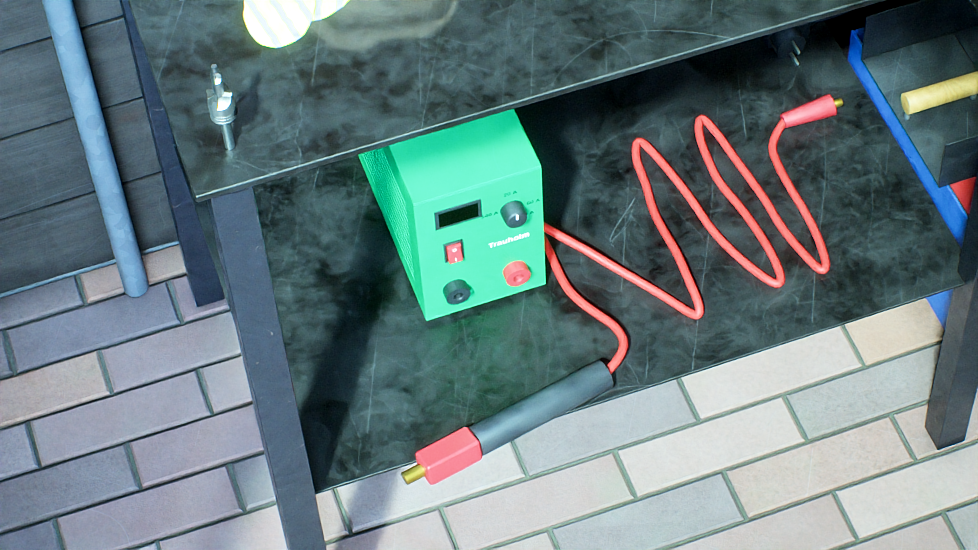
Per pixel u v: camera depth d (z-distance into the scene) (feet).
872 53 8.466
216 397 8.559
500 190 7.080
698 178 7.837
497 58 5.926
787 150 7.896
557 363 7.395
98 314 8.825
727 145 7.883
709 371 8.533
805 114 7.914
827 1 6.001
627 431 8.392
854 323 8.640
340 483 7.153
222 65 5.955
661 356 7.393
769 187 7.799
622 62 5.898
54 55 7.992
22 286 8.907
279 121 5.828
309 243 7.740
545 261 7.649
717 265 7.607
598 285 7.578
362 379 7.391
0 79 7.989
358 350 7.461
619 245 7.676
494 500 8.239
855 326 8.631
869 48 8.436
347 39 5.991
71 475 8.375
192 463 8.385
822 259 7.569
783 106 8.019
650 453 8.328
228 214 5.846
